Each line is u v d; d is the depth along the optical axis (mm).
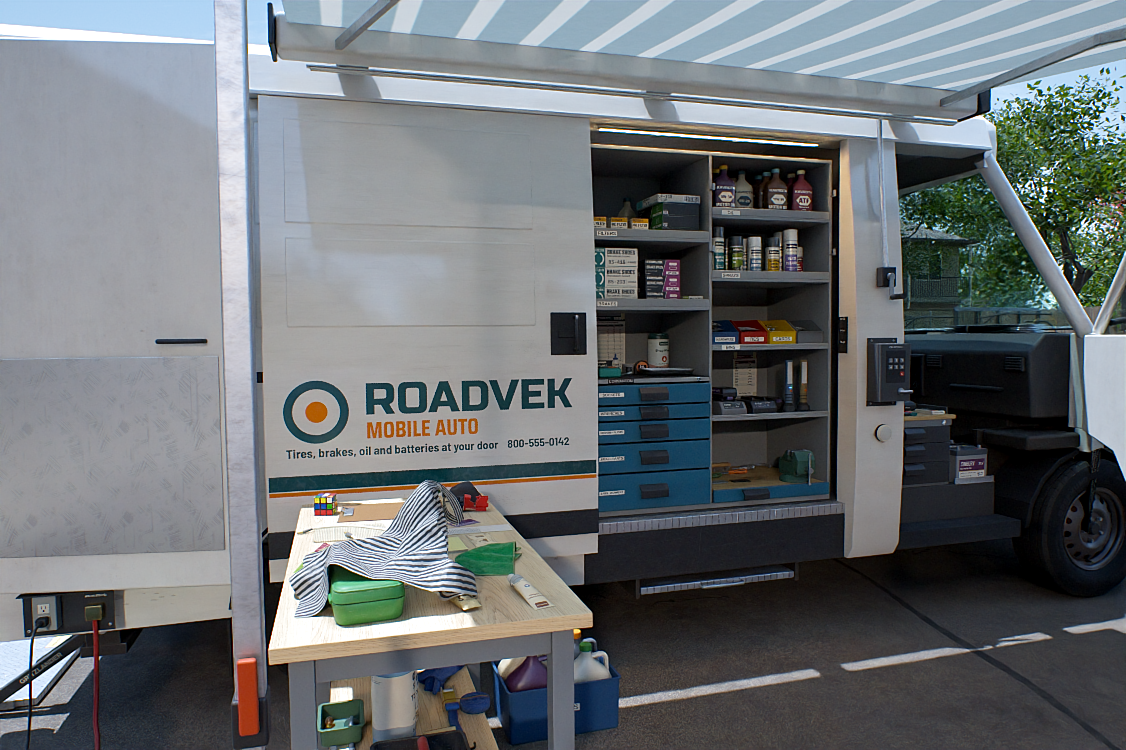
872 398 3354
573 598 1546
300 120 2740
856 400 3388
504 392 2932
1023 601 3875
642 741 2580
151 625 2693
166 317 2439
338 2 2307
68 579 2442
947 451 3840
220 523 2485
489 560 1793
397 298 2812
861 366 3382
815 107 3394
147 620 2689
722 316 3947
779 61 2887
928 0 2114
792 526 3408
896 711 2759
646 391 3228
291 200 2716
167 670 3162
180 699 2904
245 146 713
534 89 3022
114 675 3114
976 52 2642
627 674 3100
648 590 3241
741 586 4179
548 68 2807
